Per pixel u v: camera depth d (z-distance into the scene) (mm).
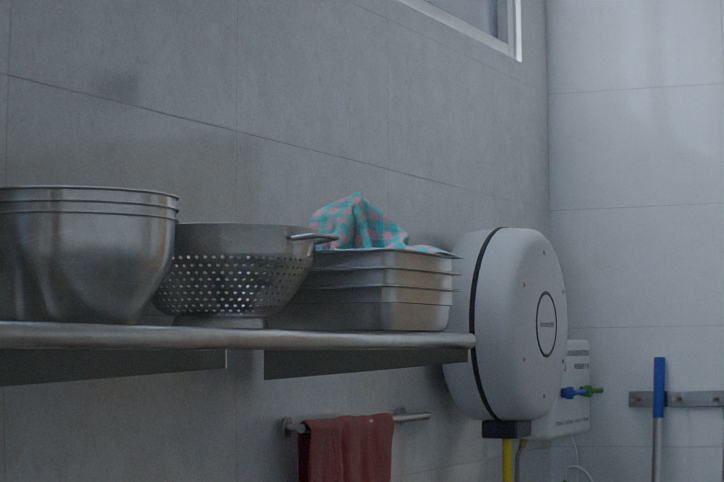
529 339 3143
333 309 2189
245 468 2483
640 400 3793
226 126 2467
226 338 1706
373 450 2781
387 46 3055
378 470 2787
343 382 2823
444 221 3295
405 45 3137
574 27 3953
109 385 2141
